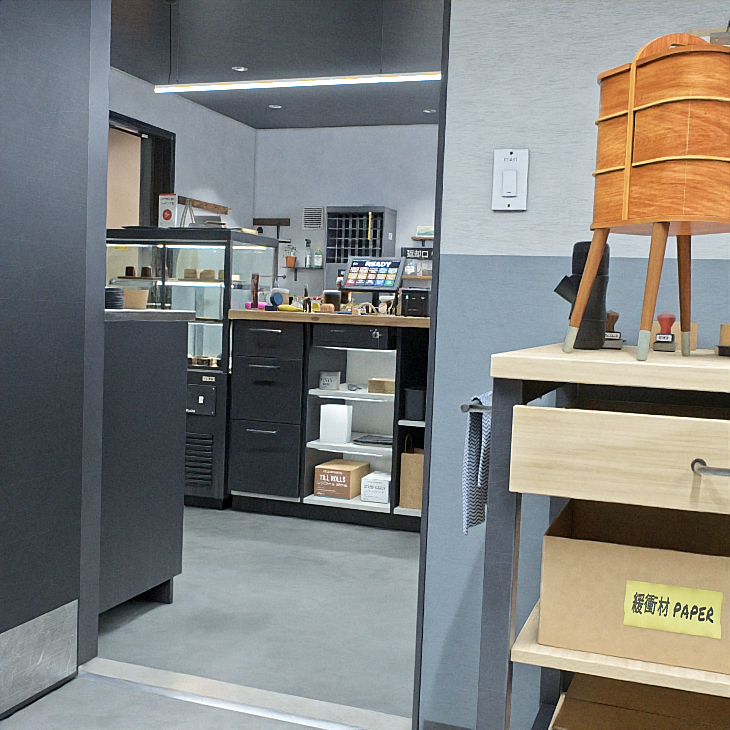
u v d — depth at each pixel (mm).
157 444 2702
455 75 1873
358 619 2753
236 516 4012
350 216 7446
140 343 2588
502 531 1213
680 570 1178
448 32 1867
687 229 1256
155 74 6031
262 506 4095
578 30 1787
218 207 7170
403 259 4053
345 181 7554
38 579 2090
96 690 2186
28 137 1973
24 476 2025
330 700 2181
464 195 1879
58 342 2106
